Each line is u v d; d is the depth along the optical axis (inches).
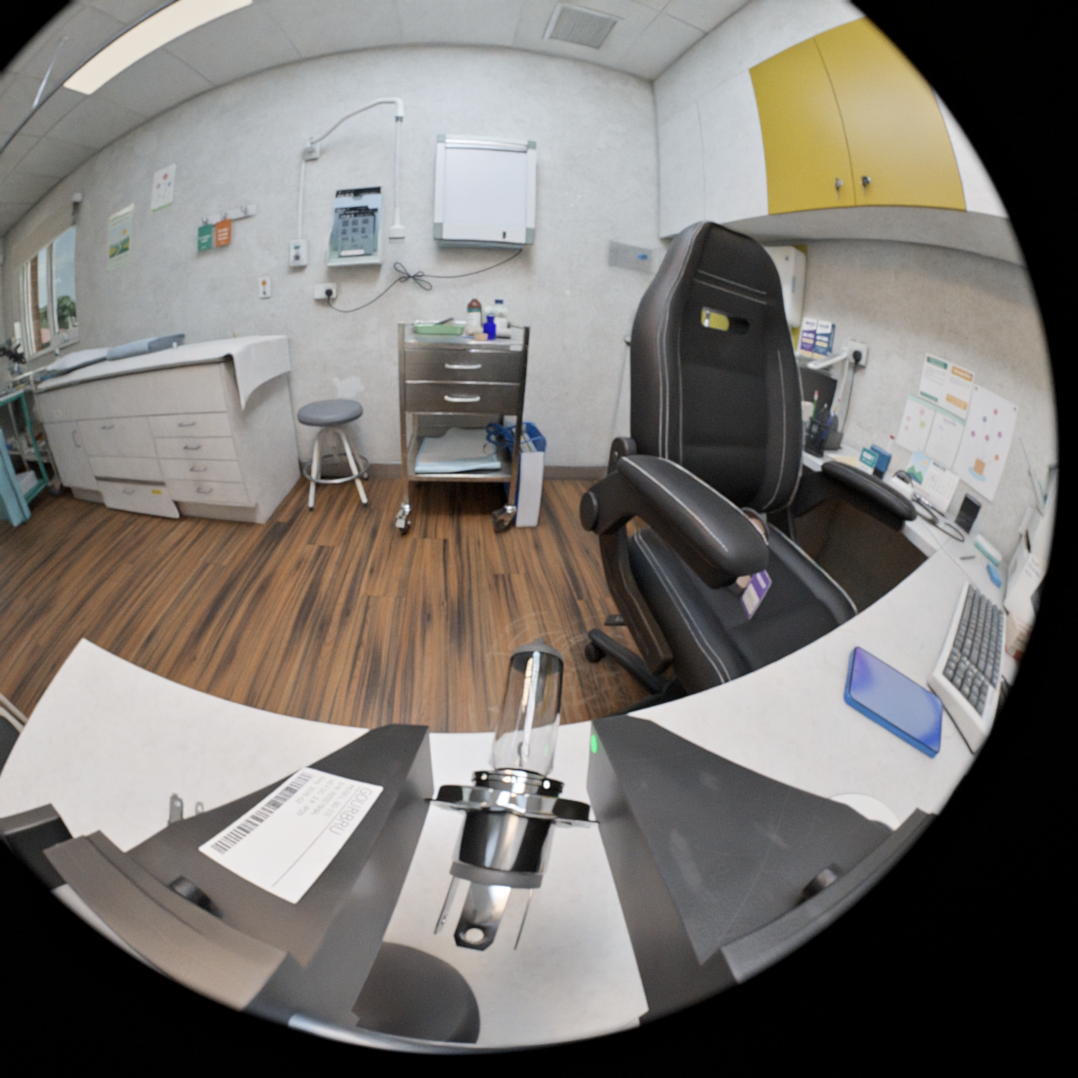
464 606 44.92
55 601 28.84
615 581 22.62
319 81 41.13
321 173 51.53
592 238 58.73
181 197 48.97
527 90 44.42
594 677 33.69
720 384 23.46
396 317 65.20
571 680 33.63
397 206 49.34
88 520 50.49
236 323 63.44
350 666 34.77
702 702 6.65
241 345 47.05
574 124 47.76
